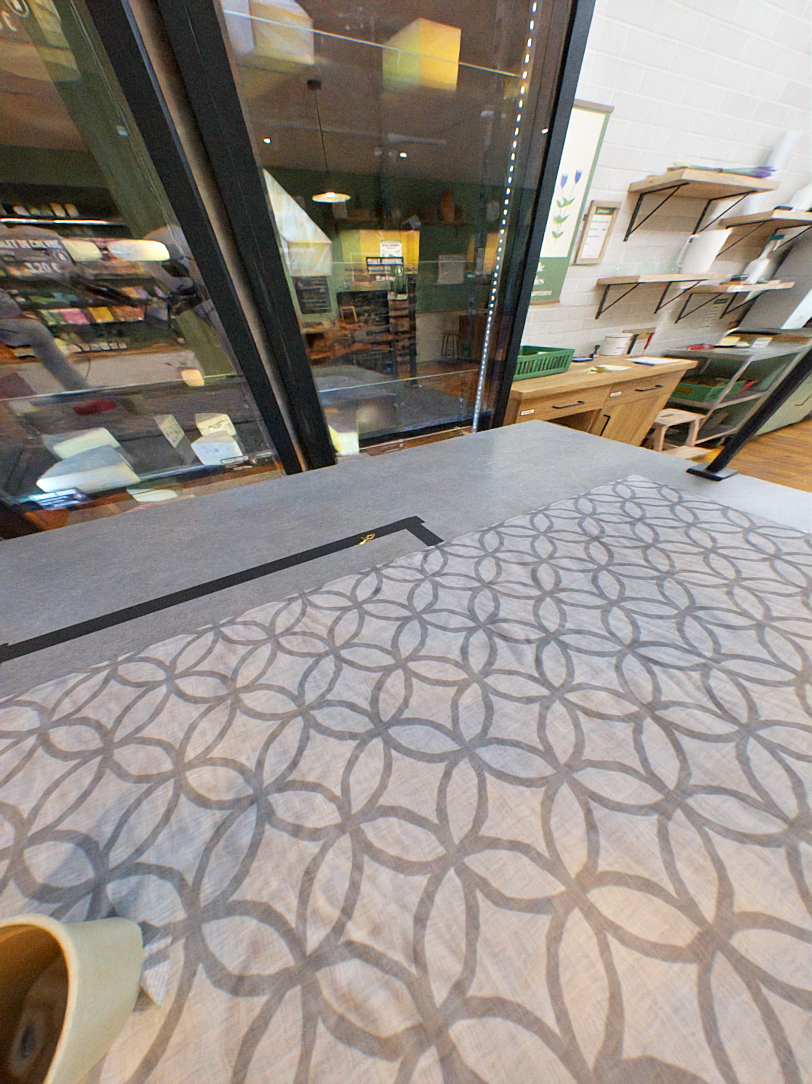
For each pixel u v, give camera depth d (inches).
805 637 13.35
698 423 81.76
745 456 98.23
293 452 30.54
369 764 10.33
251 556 19.21
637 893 7.91
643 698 11.62
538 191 24.23
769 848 8.44
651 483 24.27
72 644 14.60
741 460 96.15
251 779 10.13
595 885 8.03
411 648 13.69
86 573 18.56
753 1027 6.43
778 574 16.26
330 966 7.22
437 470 27.66
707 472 24.52
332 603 15.91
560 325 67.19
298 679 12.77
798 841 8.52
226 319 21.53
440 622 14.72
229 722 11.55
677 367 63.49
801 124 58.86
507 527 20.47
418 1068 6.22
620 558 17.70
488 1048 6.36
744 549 17.88
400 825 9.11
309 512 22.97
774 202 68.50
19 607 16.60
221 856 8.74
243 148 16.94
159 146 15.82
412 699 11.95
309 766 10.36
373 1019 6.66
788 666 12.38
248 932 7.66
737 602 14.95
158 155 15.99
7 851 9.00
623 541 18.87
